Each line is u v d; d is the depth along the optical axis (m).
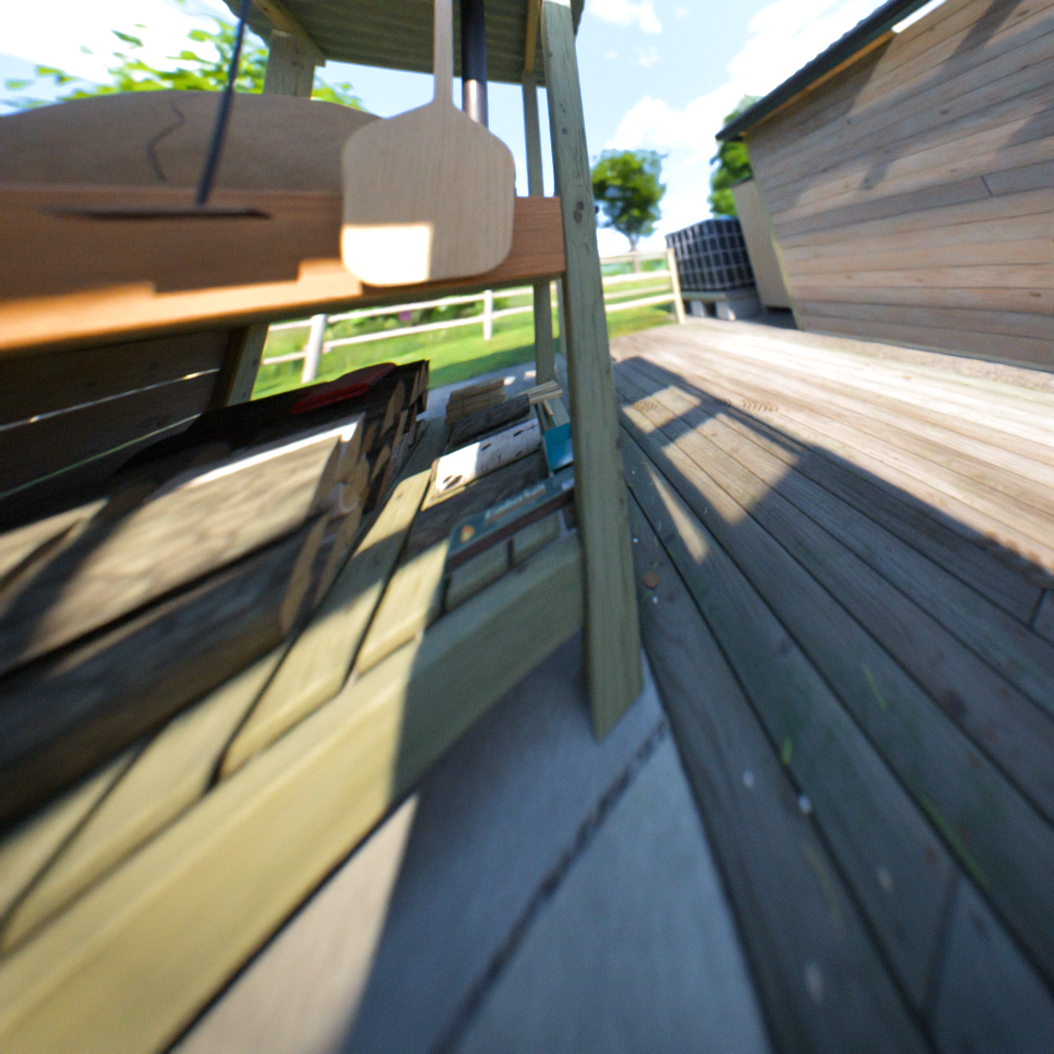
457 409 0.982
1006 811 0.391
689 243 3.691
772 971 0.331
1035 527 0.672
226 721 0.390
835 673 0.474
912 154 1.658
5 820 0.375
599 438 0.532
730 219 3.497
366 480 0.639
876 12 1.590
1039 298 1.332
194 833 0.341
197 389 0.861
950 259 1.538
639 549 0.670
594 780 0.417
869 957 0.334
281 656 0.438
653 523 0.727
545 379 1.262
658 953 0.340
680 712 0.453
